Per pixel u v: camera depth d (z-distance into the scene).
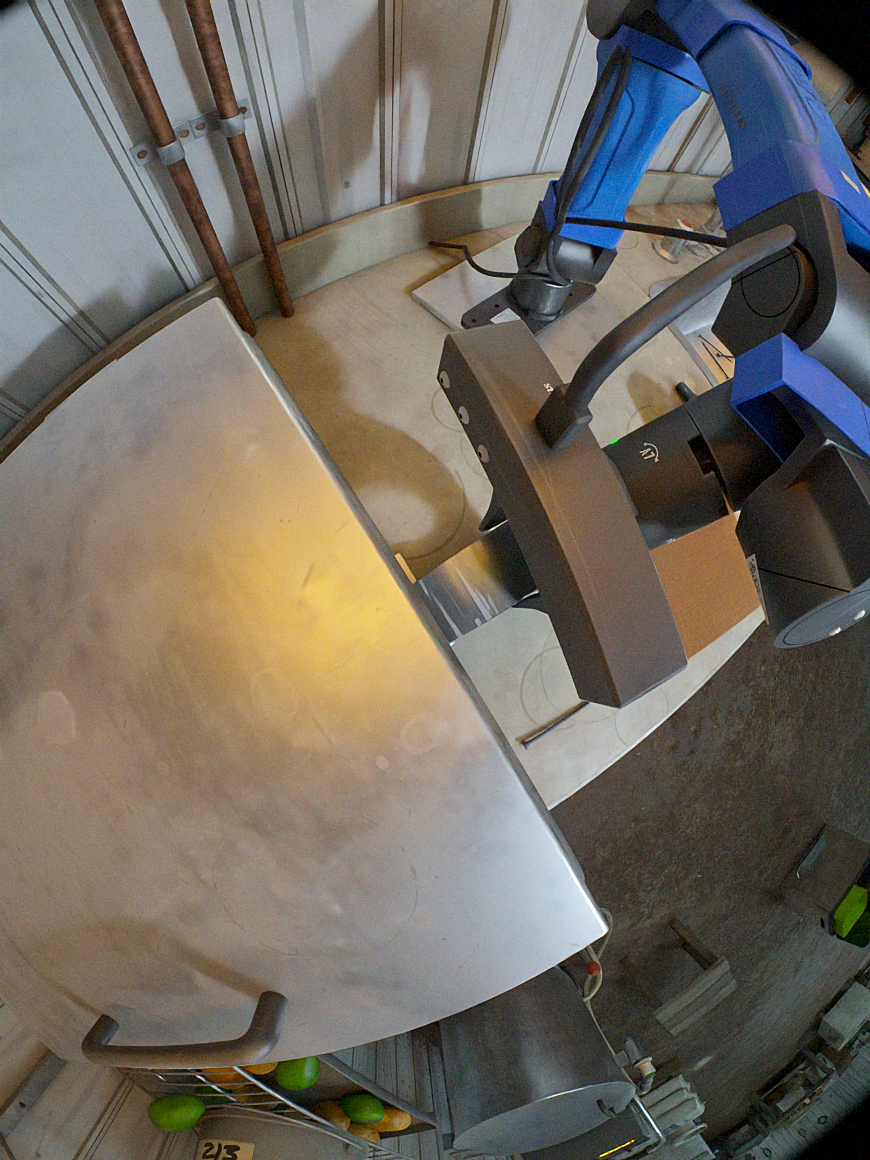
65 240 0.202
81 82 0.072
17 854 0.143
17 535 0.154
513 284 0.387
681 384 0.405
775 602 0.110
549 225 0.250
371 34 0.125
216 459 0.156
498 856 0.145
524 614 0.400
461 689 0.150
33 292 0.223
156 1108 0.204
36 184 0.134
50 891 0.141
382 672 0.150
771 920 1.174
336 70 0.160
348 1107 0.334
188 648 0.151
